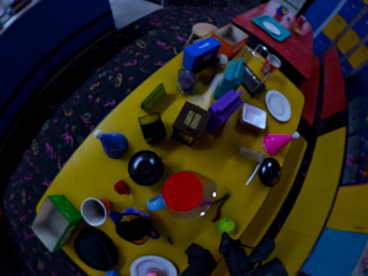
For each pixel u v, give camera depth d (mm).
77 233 417
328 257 667
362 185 787
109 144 439
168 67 655
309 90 1130
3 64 653
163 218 477
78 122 1286
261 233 733
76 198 460
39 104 1295
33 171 1081
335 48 973
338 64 847
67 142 1219
